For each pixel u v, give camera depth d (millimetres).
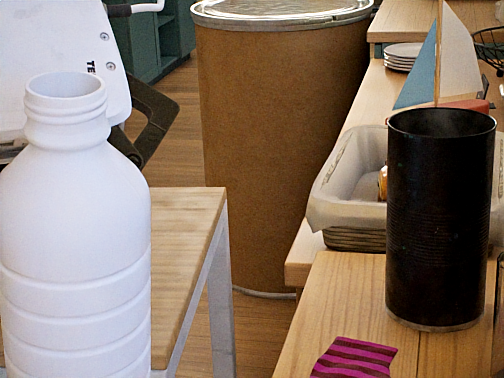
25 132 373
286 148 2522
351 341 800
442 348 786
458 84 1546
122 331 405
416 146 754
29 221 367
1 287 397
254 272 2703
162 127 474
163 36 5792
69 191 368
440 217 769
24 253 373
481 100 1584
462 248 782
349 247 1077
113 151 391
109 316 396
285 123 2494
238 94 2502
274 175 2557
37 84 379
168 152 4170
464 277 795
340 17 2419
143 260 404
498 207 1005
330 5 2580
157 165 3992
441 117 835
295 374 756
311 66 2442
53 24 452
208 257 983
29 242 369
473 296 809
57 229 366
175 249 943
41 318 390
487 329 814
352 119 1642
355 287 906
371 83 1904
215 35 2488
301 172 2553
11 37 443
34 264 374
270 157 2538
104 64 457
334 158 1200
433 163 752
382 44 2179
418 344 795
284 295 2699
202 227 998
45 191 368
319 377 745
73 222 366
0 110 432
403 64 1963
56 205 366
